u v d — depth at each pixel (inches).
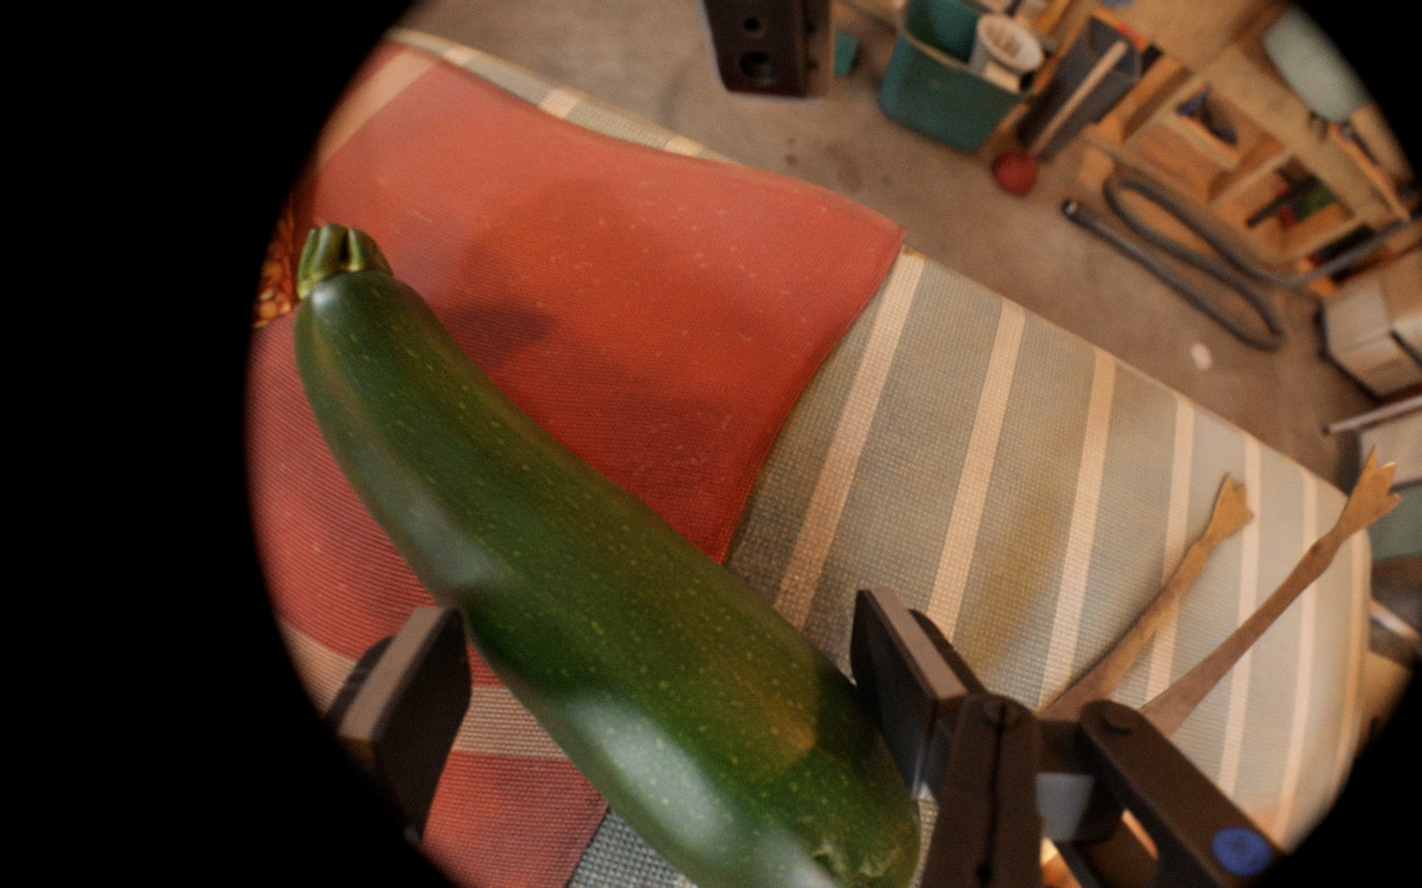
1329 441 67.44
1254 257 73.80
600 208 6.34
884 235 7.60
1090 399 8.01
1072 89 53.60
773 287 6.78
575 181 6.33
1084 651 6.74
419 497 3.62
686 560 4.17
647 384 5.92
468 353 5.39
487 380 4.57
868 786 3.62
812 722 3.68
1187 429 8.54
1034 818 2.16
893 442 6.73
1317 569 5.78
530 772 4.49
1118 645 6.86
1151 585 7.39
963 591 6.45
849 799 3.50
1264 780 7.11
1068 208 60.16
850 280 7.19
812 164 51.56
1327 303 72.16
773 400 6.34
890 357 7.08
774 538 5.91
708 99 49.99
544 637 3.50
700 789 3.29
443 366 4.12
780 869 3.24
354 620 4.35
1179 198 70.77
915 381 7.10
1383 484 6.04
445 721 3.16
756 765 3.37
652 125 7.08
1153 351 59.59
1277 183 84.73
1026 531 6.97
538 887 4.17
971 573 6.55
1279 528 8.67
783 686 3.76
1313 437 66.23
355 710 2.37
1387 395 73.83
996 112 52.60
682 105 48.82
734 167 7.13
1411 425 56.00
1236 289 69.43
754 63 3.31
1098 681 6.61
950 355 7.40
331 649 4.18
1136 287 61.91
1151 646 7.10
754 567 5.75
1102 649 6.83
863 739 3.85
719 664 3.64
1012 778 2.60
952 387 7.26
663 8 51.84
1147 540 7.59
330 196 5.27
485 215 5.85
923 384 7.12
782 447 6.24
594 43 47.83
